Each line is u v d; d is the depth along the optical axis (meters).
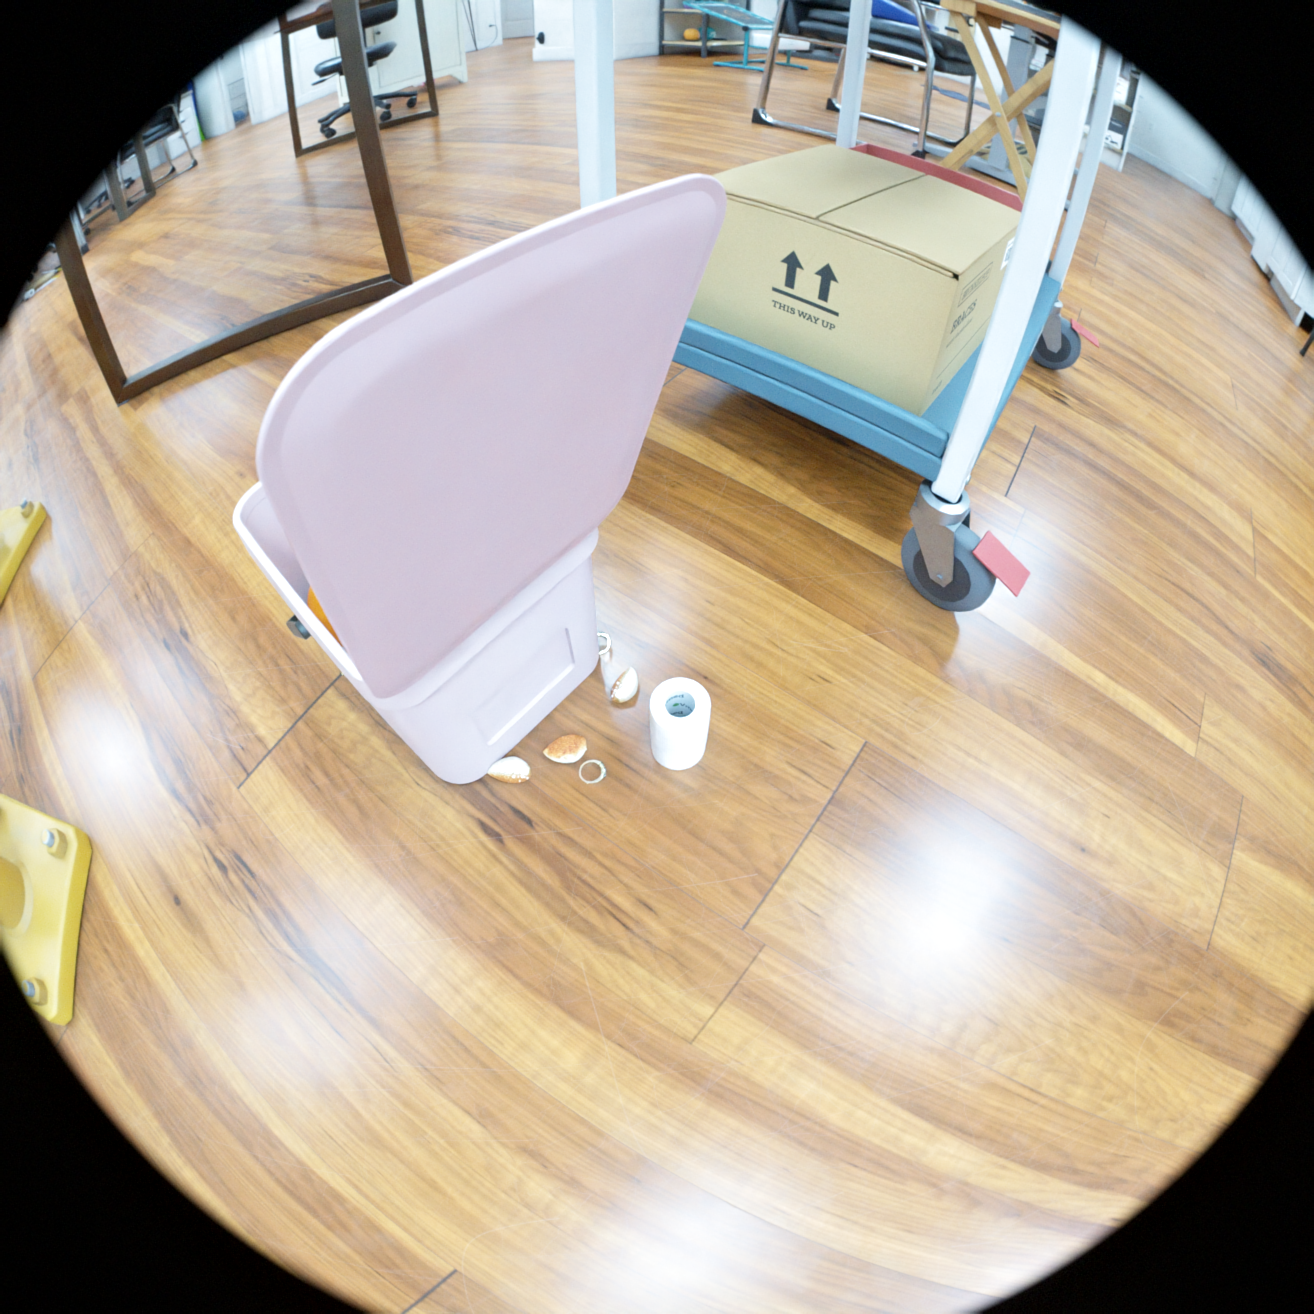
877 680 0.593
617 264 0.203
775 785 0.540
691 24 3.085
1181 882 0.471
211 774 0.524
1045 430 0.810
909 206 0.492
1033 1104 0.377
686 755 0.521
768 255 0.511
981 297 0.520
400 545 0.239
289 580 0.533
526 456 0.270
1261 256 1.849
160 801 0.503
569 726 0.566
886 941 0.467
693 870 0.501
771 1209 0.347
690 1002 0.445
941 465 0.519
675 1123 0.391
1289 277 1.458
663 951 0.466
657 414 0.785
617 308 0.229
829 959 0.461
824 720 0.572
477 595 0.345
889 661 0.604
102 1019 0.366
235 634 0.610
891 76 3.229
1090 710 0.575
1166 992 0.413
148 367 0.886
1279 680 0.592
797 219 0.466
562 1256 0.320
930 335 0.473
